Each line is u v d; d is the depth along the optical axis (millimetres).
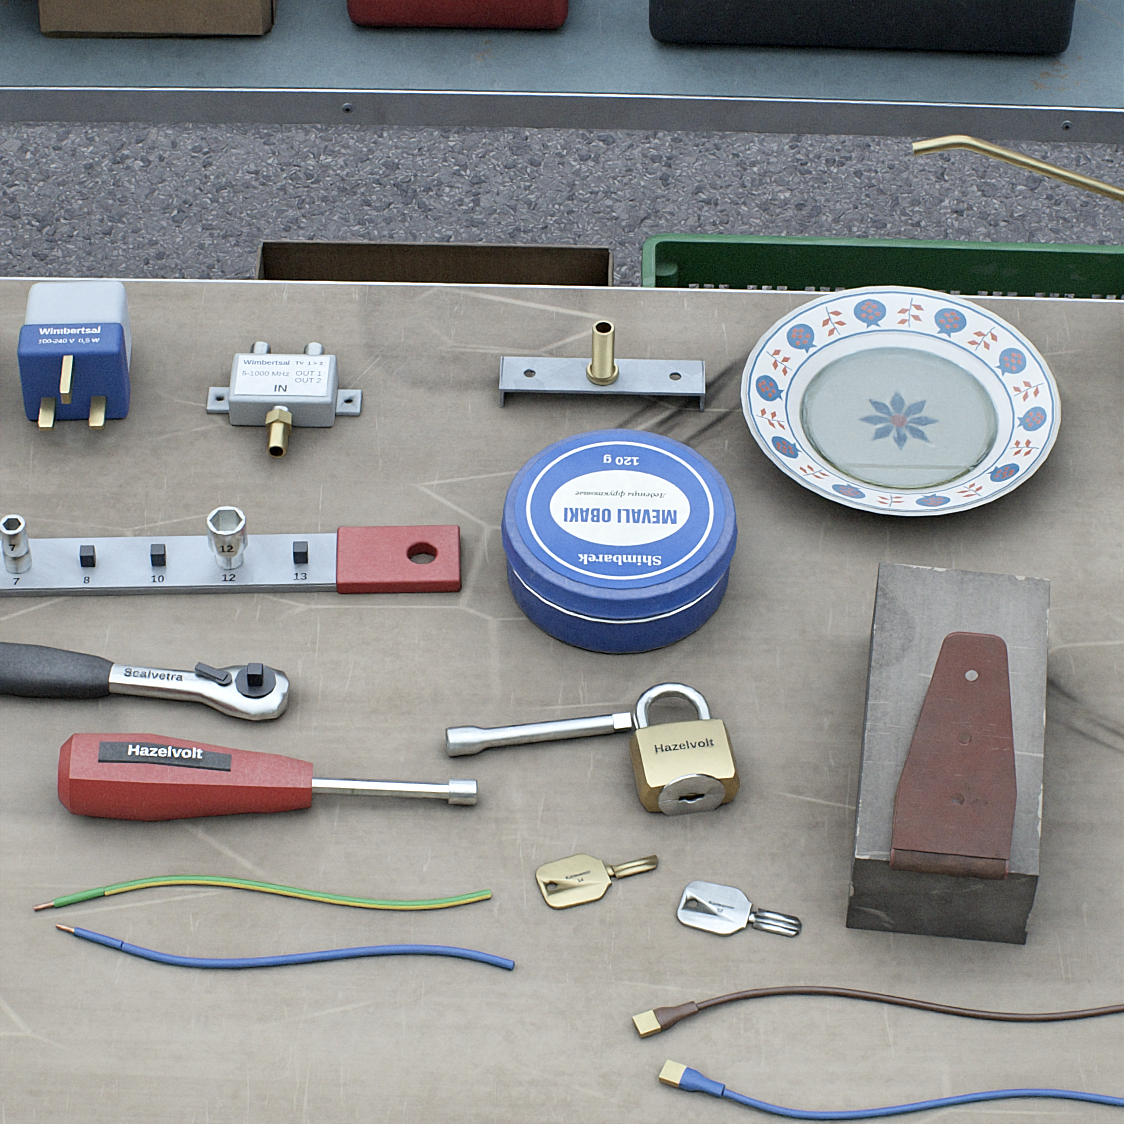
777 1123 1197
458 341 1472
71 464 1417
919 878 1229
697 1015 1229
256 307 1485
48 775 1301
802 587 1375
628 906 1263
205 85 1591
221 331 1474
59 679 1318
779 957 1248
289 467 1418
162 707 1326
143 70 1598
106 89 1590
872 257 2369
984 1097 1203
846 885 1271
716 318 1484
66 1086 1202
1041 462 1395
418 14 1607
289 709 1327
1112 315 1490
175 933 1251
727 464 1423
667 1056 1216
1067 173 1357
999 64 1611
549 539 1339
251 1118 1195
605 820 1291
